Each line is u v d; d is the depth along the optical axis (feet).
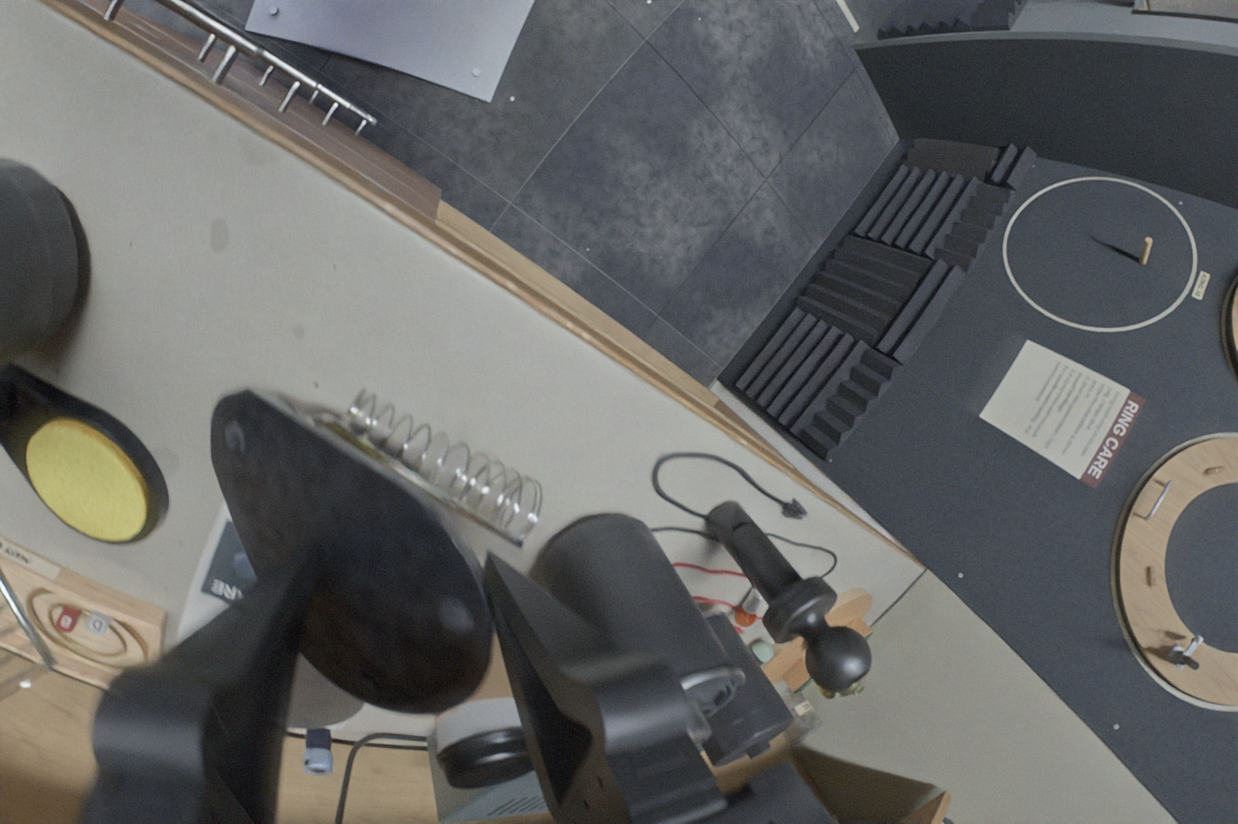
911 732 1.875
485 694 0.662
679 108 3.056
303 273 0.468
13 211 0.192
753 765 1.996
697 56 2.881
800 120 3.444
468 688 0.345
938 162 3.377
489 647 0.336
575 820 0.231
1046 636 1.597
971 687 1.772
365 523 0.339
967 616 1.993
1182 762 0.711
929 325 2.942
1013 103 2.392
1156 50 1.091
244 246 0.421
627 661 0.280
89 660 0.512
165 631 0.591
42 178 0.233
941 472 2.512
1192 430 1.317
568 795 0.243
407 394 0.601
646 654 0.575
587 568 0.727
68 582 0.432
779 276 4.205
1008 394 2.338
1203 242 1.411
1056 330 2.192
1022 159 2.627
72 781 0.347
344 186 0.445
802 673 1.834
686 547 1.041
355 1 1.894
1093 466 1.754
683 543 1.027
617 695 0.233
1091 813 0.923
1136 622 1.221
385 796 0.925
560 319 0.638
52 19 0.171
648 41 2.713
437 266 0.535
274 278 0.455
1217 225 1.327
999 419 2.331
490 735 0.590
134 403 0.426
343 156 0.949
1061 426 1.989
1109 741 1.063
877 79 3.389
